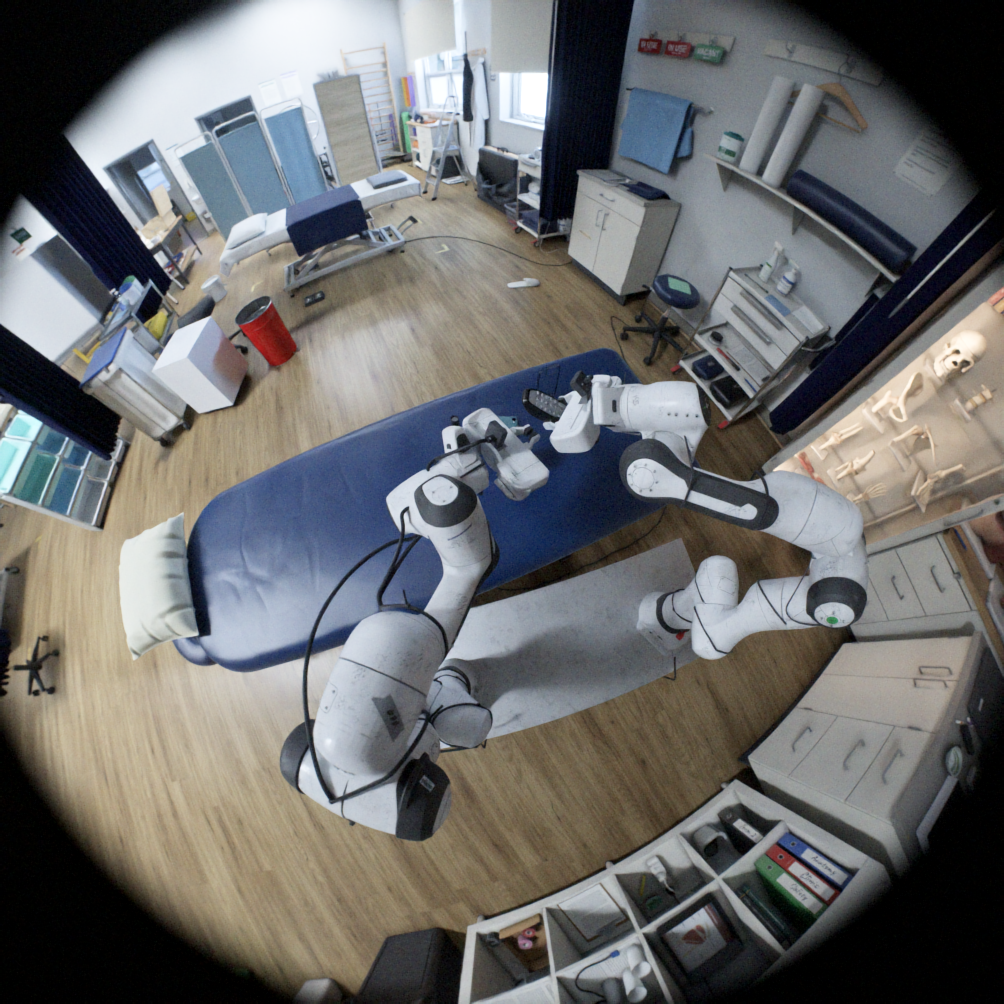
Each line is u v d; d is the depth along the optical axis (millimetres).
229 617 767
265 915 624
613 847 925
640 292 2397
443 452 997
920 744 400
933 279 414
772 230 1163
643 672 889
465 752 1162
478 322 2205
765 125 736
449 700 563
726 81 774
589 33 858
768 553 1516
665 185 1576
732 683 1244
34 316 963
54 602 1201
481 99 2282
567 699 863
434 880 849
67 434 954
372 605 810
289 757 248
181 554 790
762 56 566
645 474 456
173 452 1791
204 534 873
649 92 1086
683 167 1371
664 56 887
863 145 521
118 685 1065
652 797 1032
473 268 2526
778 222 1103
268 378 2038
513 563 865
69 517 1203
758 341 1319
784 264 1220
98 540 1466
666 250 1930
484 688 880
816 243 984
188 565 824
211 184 1947
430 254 2658
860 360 765
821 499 348
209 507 915
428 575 847
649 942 436
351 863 855
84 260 1060
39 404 759
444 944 630
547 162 1724
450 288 2395
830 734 738
